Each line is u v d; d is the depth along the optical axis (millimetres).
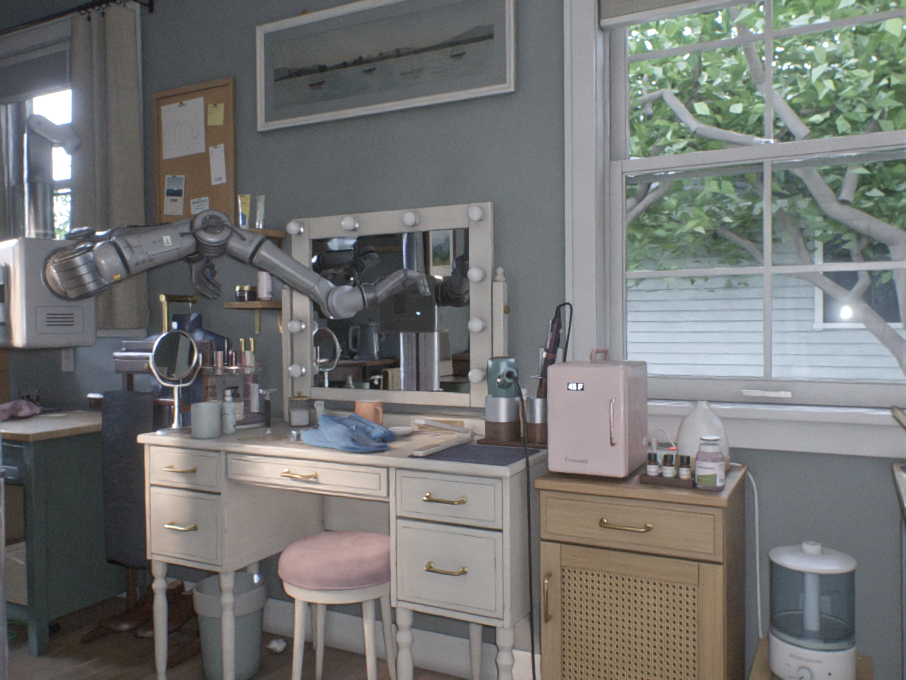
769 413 1866
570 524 1721
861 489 1809
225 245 1765
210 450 2143
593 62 2072
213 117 2726
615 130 2178
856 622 1820
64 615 2828
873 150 1854
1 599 1640
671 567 1621
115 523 2517
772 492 1900
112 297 2822
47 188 1761
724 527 1588
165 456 2212
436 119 2316
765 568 1912
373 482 1877
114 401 2519
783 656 1624
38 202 1749
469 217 2144
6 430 2504
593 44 2071
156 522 2237
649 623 1653
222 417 2234
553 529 1740
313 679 2302
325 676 2321
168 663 2384
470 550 1757
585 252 2095
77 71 2873
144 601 2612
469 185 2270
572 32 2097
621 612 1681
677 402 2025
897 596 1779
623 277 2146
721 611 1576
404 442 2051
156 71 2866
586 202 2091
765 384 1974
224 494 2113
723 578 1576
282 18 2581
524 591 1794
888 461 1781
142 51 2898
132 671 2367
